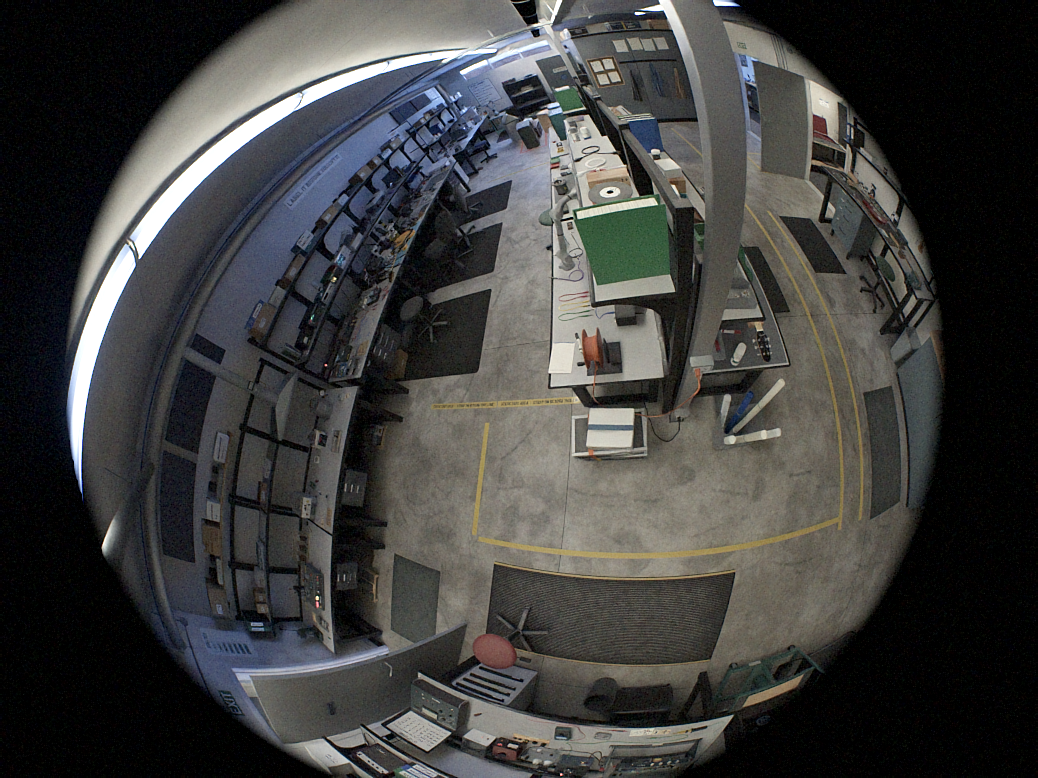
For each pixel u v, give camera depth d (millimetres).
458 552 2250
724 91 166
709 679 723
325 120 1715
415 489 2736
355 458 3311
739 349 1062
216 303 1711
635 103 3357
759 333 1117
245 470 1914
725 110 202
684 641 1084
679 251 625
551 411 2436
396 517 2699
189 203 505
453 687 992
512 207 4034
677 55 1806
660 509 1710
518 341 2892
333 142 2161
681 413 1616
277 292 2123
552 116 2626
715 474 1605
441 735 605
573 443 1840
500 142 5995
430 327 3432
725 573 1224
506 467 2410
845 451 955
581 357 1644
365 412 3571
